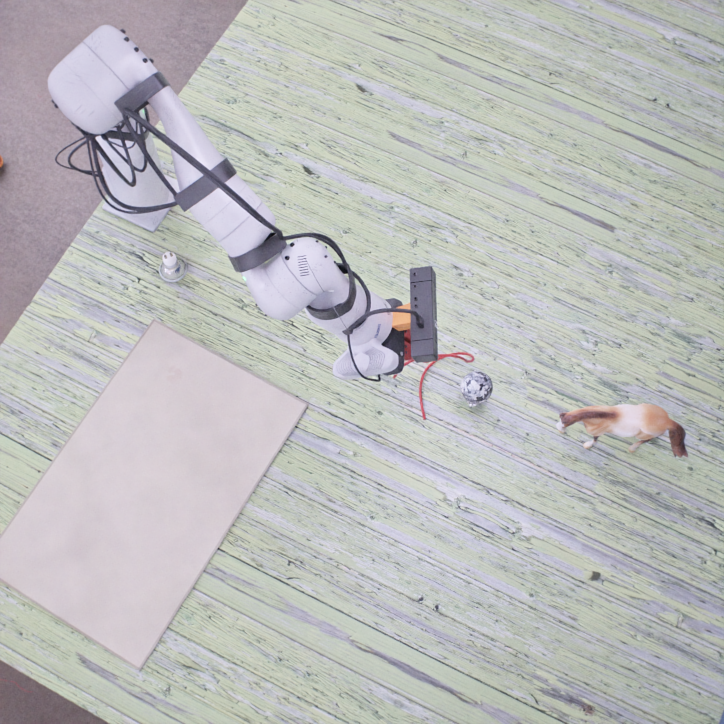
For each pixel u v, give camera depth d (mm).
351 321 1214
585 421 1457
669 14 1927
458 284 1679
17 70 2876
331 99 1826
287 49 1872
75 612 1452
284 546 1501
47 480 1531
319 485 1539
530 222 1729
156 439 1560
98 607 1456
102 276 1675
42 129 2792
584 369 1622
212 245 1701
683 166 1783
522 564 1495
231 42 1877
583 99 1837
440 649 1444
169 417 1575
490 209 1738
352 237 1712
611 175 1771
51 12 2966
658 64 1875
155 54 2902
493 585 1482
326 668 1431
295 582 1480
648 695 1421
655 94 1846
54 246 2642
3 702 2181
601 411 1446
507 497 1536
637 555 1503
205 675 1424
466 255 1701
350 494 1534
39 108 2821
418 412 1589
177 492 1527
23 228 2663
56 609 1453
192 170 1079
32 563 1479
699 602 1475
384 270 1687
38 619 1450
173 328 1639
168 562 1484
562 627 1459
